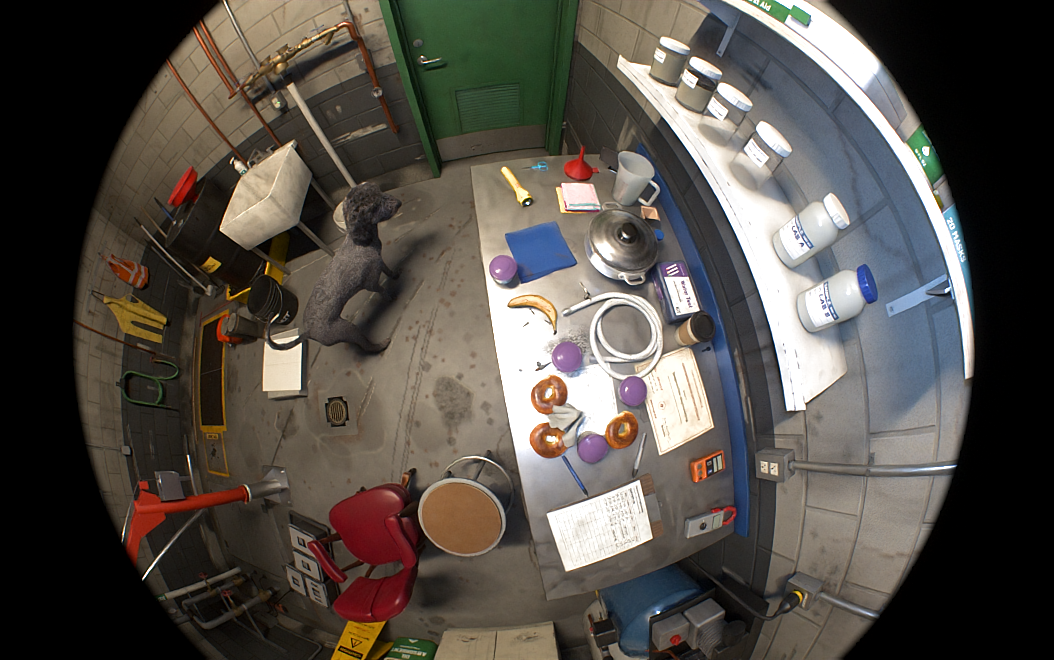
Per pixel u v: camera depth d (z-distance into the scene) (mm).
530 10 866
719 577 688
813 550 295
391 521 912
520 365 793
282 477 1457
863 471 213
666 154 809
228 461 1441
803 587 244
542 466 730
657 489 709
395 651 984
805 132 262
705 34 340
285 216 1231
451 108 1550
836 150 206
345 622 1166
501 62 1245
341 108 1123
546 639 1060
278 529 1347
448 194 1986
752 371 644
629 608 693
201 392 1570
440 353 1708
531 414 759
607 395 771
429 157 1792
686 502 695
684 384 781
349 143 1419
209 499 720
